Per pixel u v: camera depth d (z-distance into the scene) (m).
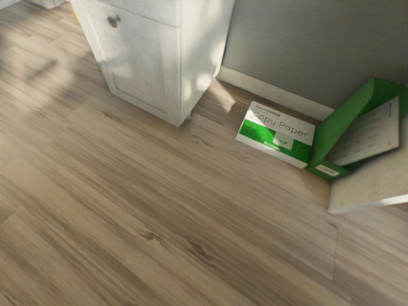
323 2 0.619
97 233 0.663
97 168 0.788
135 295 0.578
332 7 0.617
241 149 0.842
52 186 0.747
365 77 0.712
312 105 0.889
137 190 0.743
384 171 0.562
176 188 0.749
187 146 0.847
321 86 0.815
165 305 0.567
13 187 0.744
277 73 0.876
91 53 1.178
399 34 0.590
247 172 0.787
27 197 0.725
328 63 0.738
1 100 0.971
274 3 0.686
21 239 0.654
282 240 0.658
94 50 0.717
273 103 0.984
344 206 0.642
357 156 0.648
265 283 0.597
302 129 0.840
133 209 0.706
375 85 0.660
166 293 0.581
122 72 0.744
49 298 0.576
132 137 0.868
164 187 0.751
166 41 0.500
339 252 0.644
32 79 1.053
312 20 0.666
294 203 0.723
